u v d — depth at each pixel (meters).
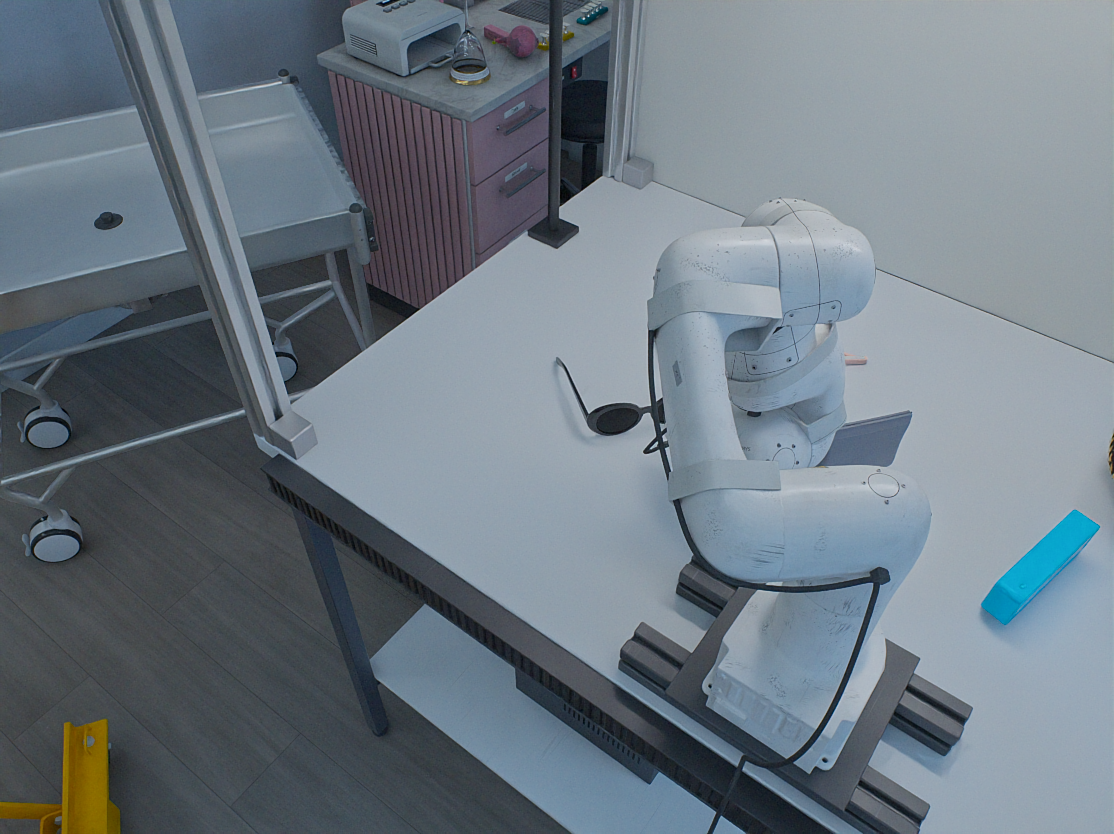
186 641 1.847
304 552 2.009
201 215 0.813
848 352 1.178
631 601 0.904
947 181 1.165
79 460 1.836
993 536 0.966
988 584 0.922
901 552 0.591
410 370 1.144
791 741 0.720
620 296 1.257
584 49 2.169
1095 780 0.777
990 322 1.225
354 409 1.094
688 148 1.392
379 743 1.698
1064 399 1.119
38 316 1.485
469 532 0.963
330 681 1.788
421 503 0.991
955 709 0.782
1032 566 0.873
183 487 2.139
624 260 1.318
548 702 1.484
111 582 1.947
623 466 1.032
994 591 0.867
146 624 1.874
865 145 1.206
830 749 0.732
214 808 1.608
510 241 2.295
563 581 0.920
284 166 1.871
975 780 0.777
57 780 1.639
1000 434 1.074
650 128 1.415
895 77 1.126
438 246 2.272
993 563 0.941
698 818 1.388
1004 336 1.204
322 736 1.707
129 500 2.109
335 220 1.606
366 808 1.612
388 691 1.774
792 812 0.760
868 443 0.976
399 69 2.013
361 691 1.559
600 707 0.826
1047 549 0.888
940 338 1.200
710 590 0.868
